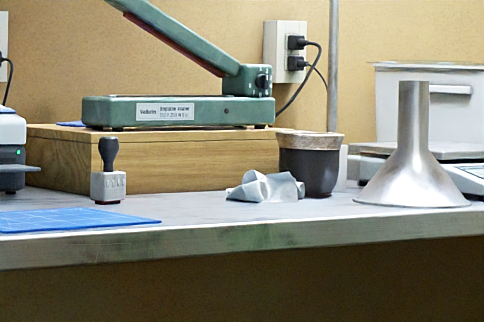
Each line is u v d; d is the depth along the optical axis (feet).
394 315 9.722
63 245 5.643
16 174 7.093
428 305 9.889
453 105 8.656
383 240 6.546
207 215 6.367
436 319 9.933
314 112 9.305
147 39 8.599
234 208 6.675
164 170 7.320
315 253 9.337
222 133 7.510
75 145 7.205
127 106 7.211
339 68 9.410
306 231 6.301
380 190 6.962
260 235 6.165
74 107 8.339
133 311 8.591
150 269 8.650
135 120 7.238
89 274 8.420
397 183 6.929
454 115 8.651
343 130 9.441
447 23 9.923
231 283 8.978
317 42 9.305
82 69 8.362
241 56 8.978
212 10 8.851
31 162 7.560
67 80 8.310
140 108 7.251
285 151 7.312
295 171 7.269
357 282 9.537
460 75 8.605
